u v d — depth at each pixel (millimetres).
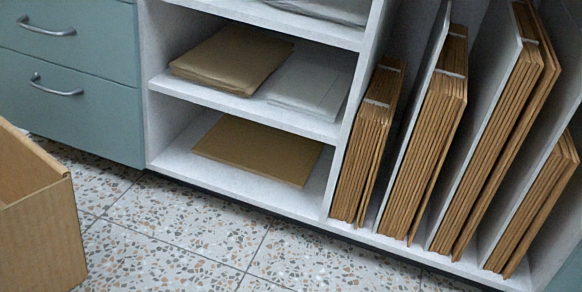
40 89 1086
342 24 914
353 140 987
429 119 906
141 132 1124
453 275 1133
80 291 973
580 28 1230
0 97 1219
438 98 873
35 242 834
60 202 837
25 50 1099
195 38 1227
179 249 1101
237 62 1143
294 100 1043
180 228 1156
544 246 1027
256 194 1153
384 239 1086
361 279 1102
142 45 1004
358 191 1050
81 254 944
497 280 1029
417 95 978
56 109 1171
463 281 1132
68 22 1011
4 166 1016
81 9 981
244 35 1280
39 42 1071
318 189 1202
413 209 1032
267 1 939
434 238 1051
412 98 1187
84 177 1259
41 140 1363
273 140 1333
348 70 1258
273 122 1002
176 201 1232
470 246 1106
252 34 1297
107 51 1018
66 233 884
